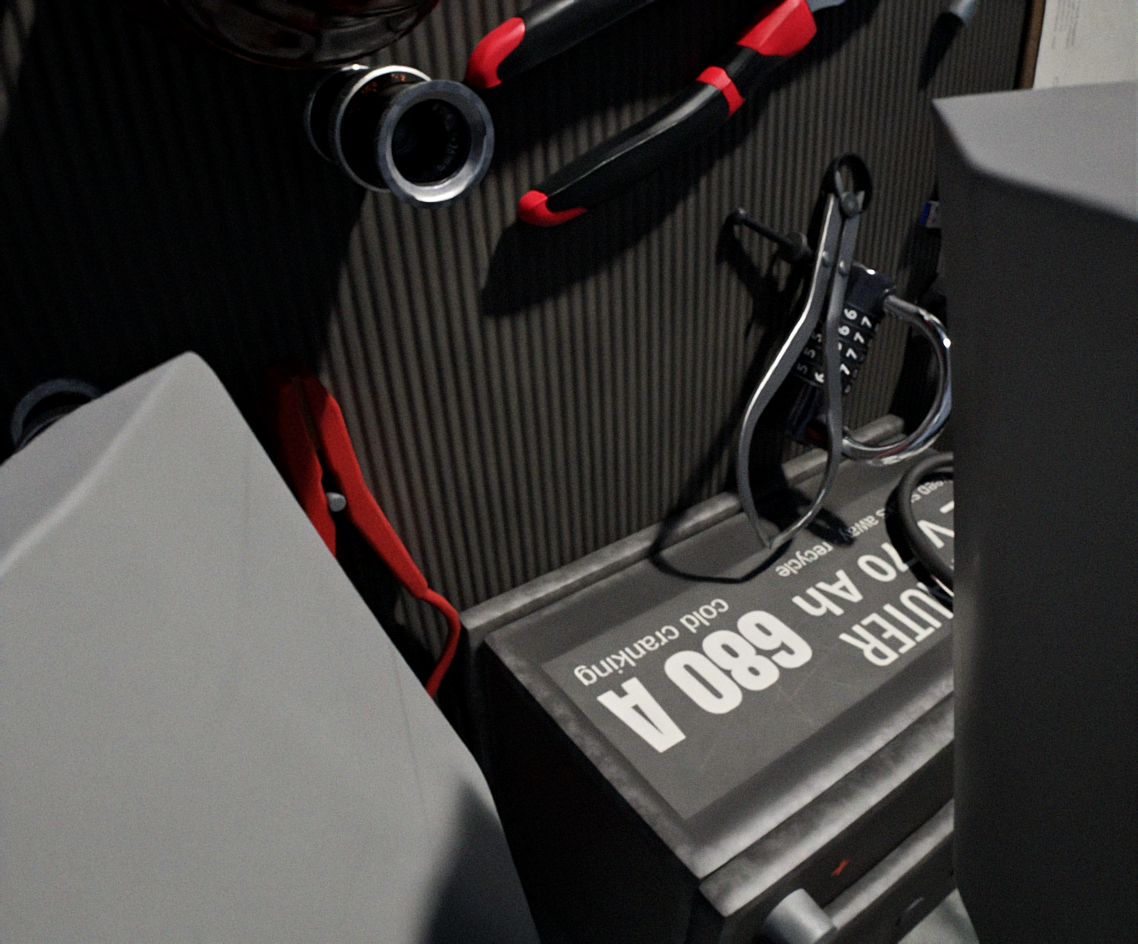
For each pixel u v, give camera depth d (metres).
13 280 0.199
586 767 0.297
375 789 0.059
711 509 0.402
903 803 0.289
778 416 0.387
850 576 0.367
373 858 0.055
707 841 0.266
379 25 0.164
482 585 0.352
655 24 0.271
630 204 0.302
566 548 0.371
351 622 0.072
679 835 0.268
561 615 0.353
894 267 0.412
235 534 0.054
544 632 0.346
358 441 0.286
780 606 0.353
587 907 0.353
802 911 0.258
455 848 0.071
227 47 0.154
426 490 0.312
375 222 0.252
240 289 0.238
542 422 0.329
